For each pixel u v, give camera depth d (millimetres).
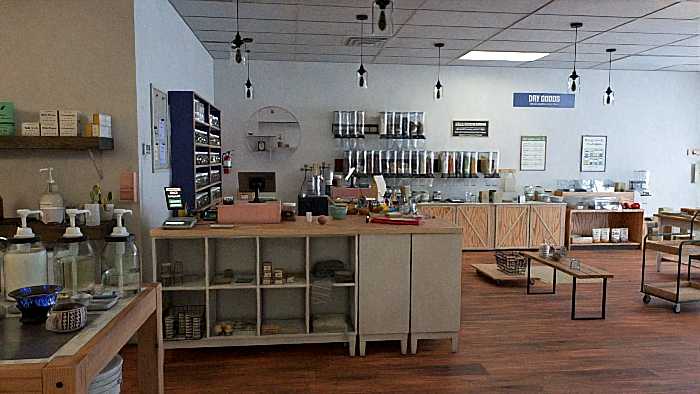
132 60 3941
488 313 4983
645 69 8795
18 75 3856
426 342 4190
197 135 5262
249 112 8137
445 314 3912
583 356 3925
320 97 8249
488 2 5042
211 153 6373
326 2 5061
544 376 3559
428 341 4213
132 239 2130
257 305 3739
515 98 8630
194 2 5106
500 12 5378
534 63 8260
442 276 3883
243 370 3621
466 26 5962
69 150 3943
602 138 8872
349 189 6108
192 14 5538
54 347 1562
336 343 4153
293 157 8280
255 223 3991
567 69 8700
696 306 5288
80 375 1454
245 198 7967
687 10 5304
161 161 4670
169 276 3679
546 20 5690
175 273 3706
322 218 3937
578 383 3455
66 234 2091
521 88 8633
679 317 4915
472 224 8180
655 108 8949
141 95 4094
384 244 3808
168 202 3929
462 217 8151
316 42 6829
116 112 3959
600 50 7254
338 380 3468
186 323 3695
